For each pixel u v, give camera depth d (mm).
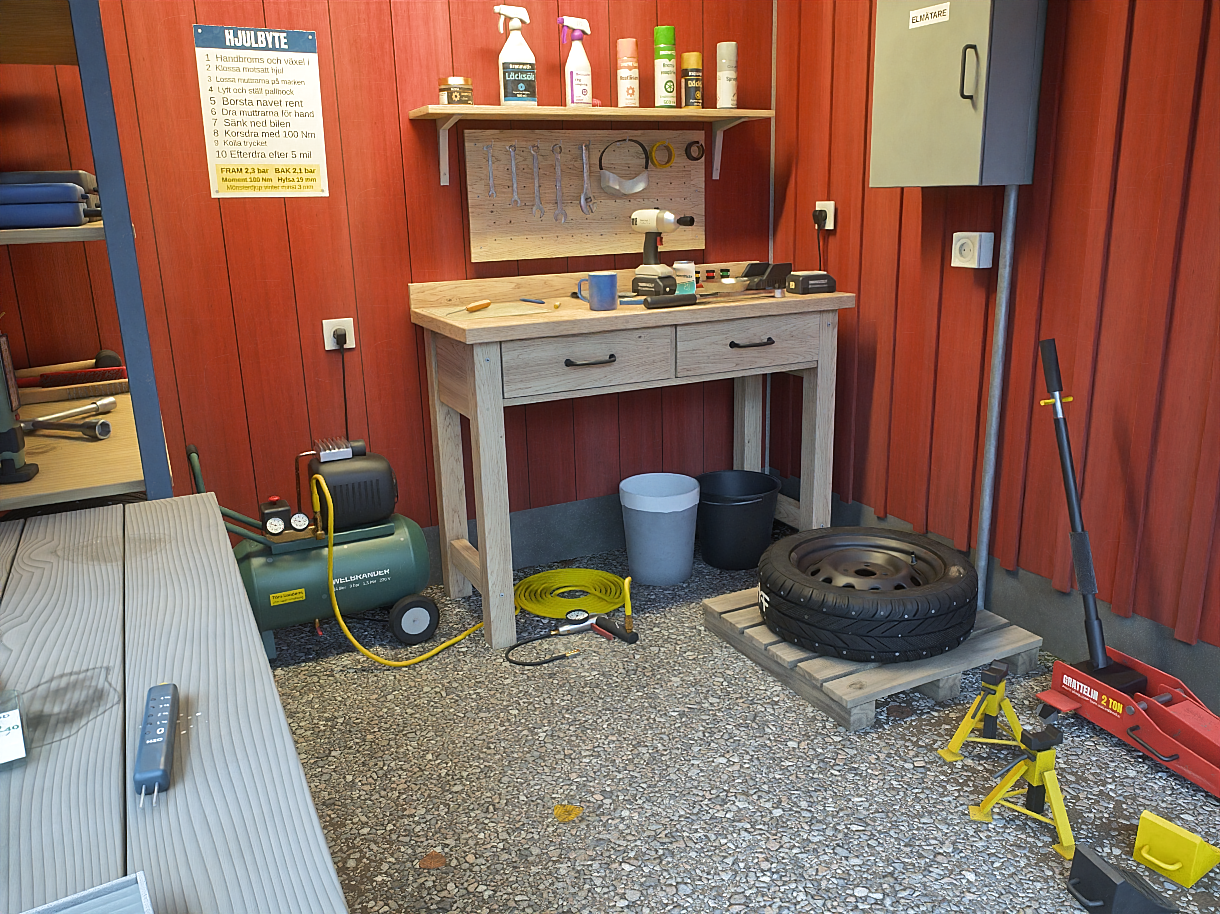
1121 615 2242
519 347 2398
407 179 2681
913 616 2211
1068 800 1875
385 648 2594
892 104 2434
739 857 1743
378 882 1703
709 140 3078
